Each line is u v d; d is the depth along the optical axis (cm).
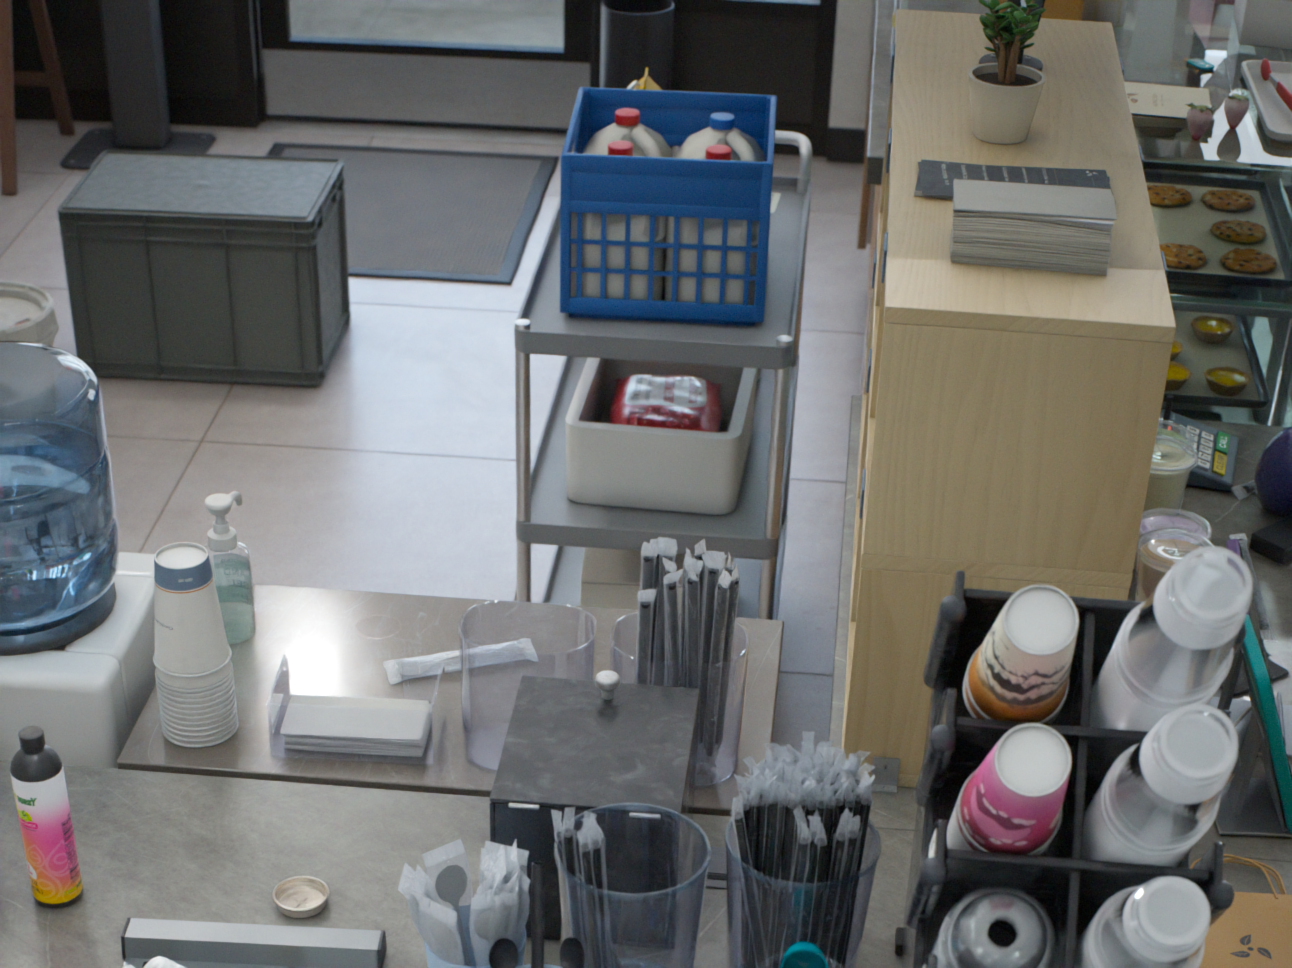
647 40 624.4
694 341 361.7
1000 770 182.0
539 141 673.7
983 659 192.8
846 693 272.3
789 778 219.2
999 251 231.2
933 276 230.0
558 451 411.4
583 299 369.9
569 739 235.7
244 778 264.0
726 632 251.4
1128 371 225.3
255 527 490.1
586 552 415.0
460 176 649.7
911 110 268.8
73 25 668.5
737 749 267.9
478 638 286.2
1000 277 230.2
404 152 664.4
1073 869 194.5
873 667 250.9
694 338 367.6
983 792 187.5
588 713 239.5
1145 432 229.3
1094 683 202.9
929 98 272.3
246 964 234.5
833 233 621.7
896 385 229.3
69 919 240.3
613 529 385.1
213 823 253.7
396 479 507.6
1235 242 341.0
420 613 290.7
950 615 197.6
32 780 230.6
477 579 473.9
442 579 473.8
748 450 412.6
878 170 418.5
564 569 447.7
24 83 663.2
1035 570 240.8
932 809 212.2
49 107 684.5
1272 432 332.1
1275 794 251.4
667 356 363.8
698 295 367.9
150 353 542.1
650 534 384.9
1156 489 290.8
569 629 288.1
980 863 195.7
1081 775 196.6
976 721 196.8
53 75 659.6
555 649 284.4
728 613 249.7
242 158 546.1
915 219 241.9
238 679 278.3
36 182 646.7
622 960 236.2
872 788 259.9
